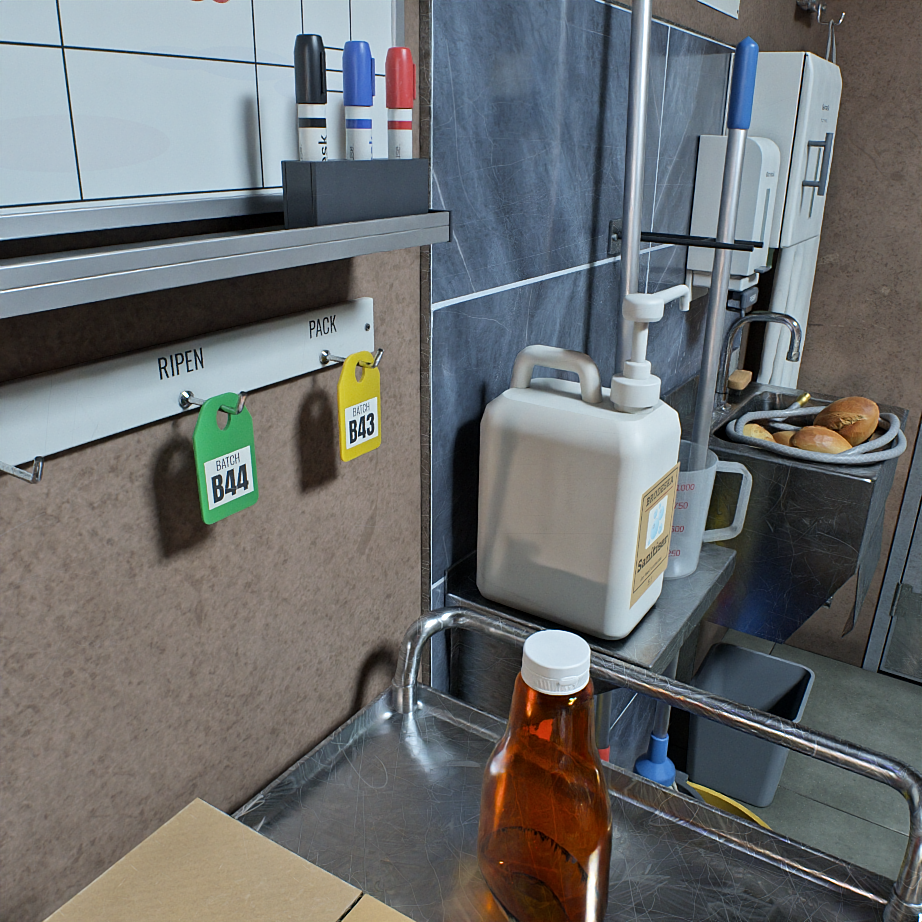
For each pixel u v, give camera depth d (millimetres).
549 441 790
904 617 2156
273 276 613
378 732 760
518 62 808
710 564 988
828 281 2008
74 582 525
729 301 1636
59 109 431
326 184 521
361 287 700
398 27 635
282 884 368
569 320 1035
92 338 498
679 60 1154
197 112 505
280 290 622
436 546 882
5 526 477
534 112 854
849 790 1826
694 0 1179
